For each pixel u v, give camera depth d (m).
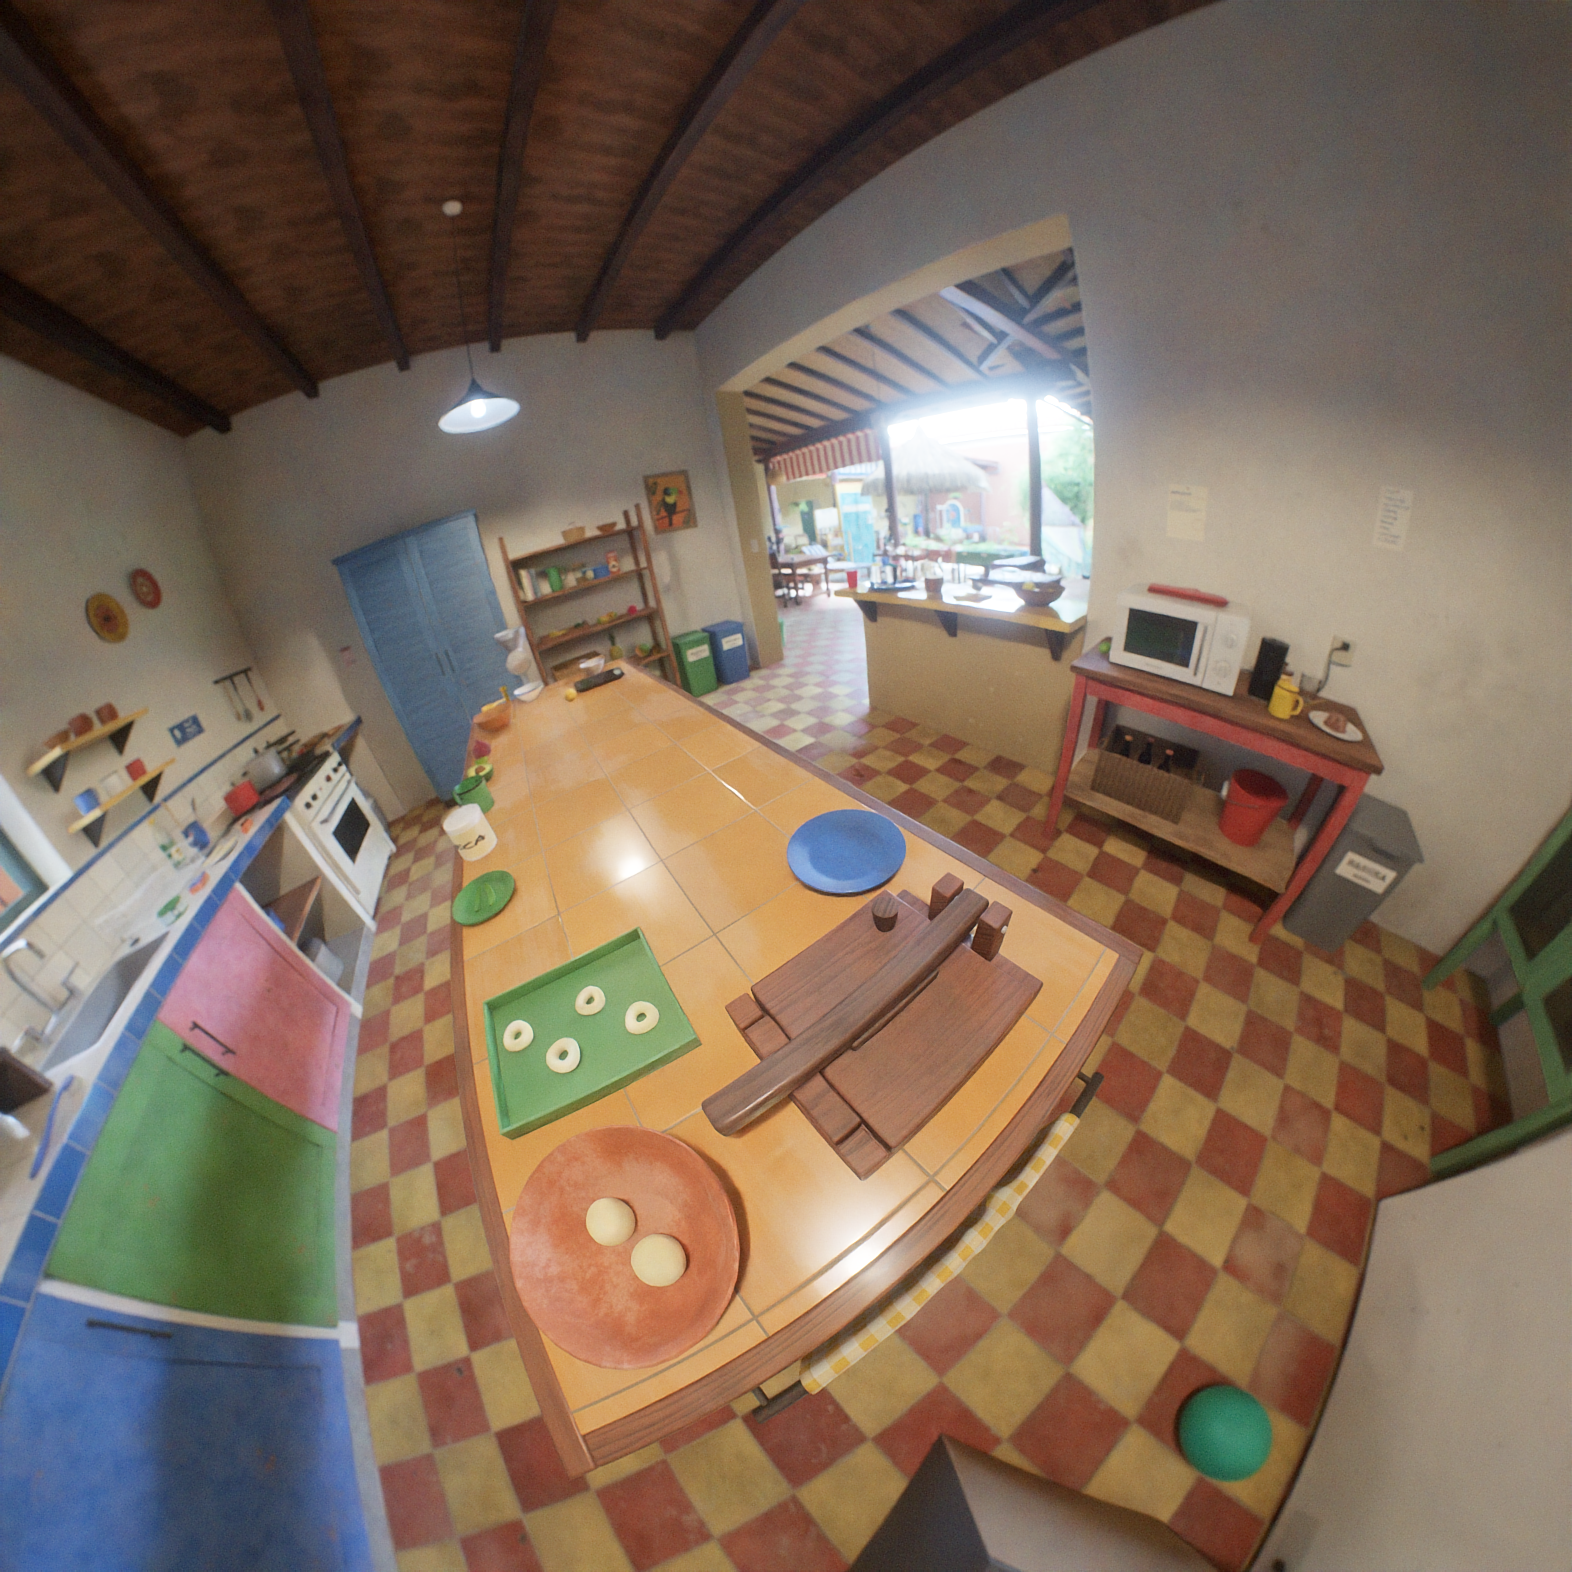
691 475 3.331
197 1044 0.383
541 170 0.727
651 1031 0.430
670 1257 0.197
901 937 0.441
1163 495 1.116
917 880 0.591
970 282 2.146
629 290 1.910
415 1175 0.683
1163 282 0.673
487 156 0.553
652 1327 0.150
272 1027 0.678
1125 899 1.332
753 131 0.766
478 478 2.351
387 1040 1.096
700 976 0.500
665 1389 0.114
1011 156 0.675
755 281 2.015
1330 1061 0.520
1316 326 0.388
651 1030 0.432
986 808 1.967
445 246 0.923
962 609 1.936
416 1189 0.645
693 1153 0.266
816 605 6.713
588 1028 0.434
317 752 1.778
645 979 0.497
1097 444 1.224
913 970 0.361
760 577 3.908
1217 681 0.969
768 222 1.363
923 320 3.120
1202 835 1.163
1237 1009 0.813
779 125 0.742
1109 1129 0.703
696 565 3.689
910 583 2.533
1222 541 1.006
